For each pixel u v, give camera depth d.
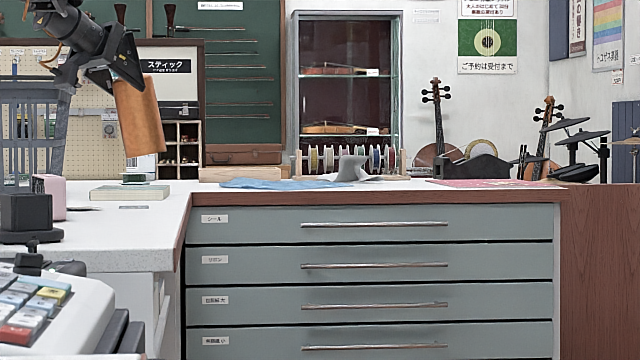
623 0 6.793
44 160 5.912
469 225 2.773
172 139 5.966
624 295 3.435
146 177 3.245
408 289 2.766
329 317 2.750
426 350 2.776
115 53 1.938
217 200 2.706
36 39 5.898
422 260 2.766
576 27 7.657
